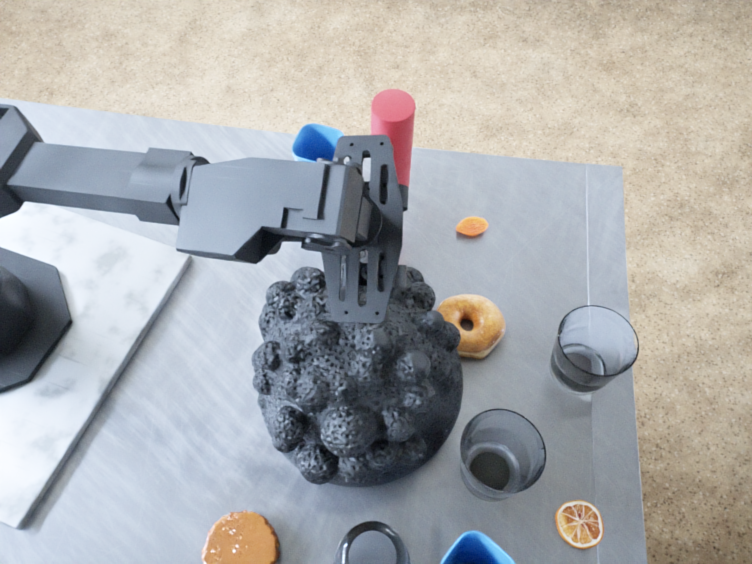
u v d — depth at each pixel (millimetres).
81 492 797
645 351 1856
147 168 474
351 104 2292
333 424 664
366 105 2290
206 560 739
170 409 844
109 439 827
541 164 1033
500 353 881
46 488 795
